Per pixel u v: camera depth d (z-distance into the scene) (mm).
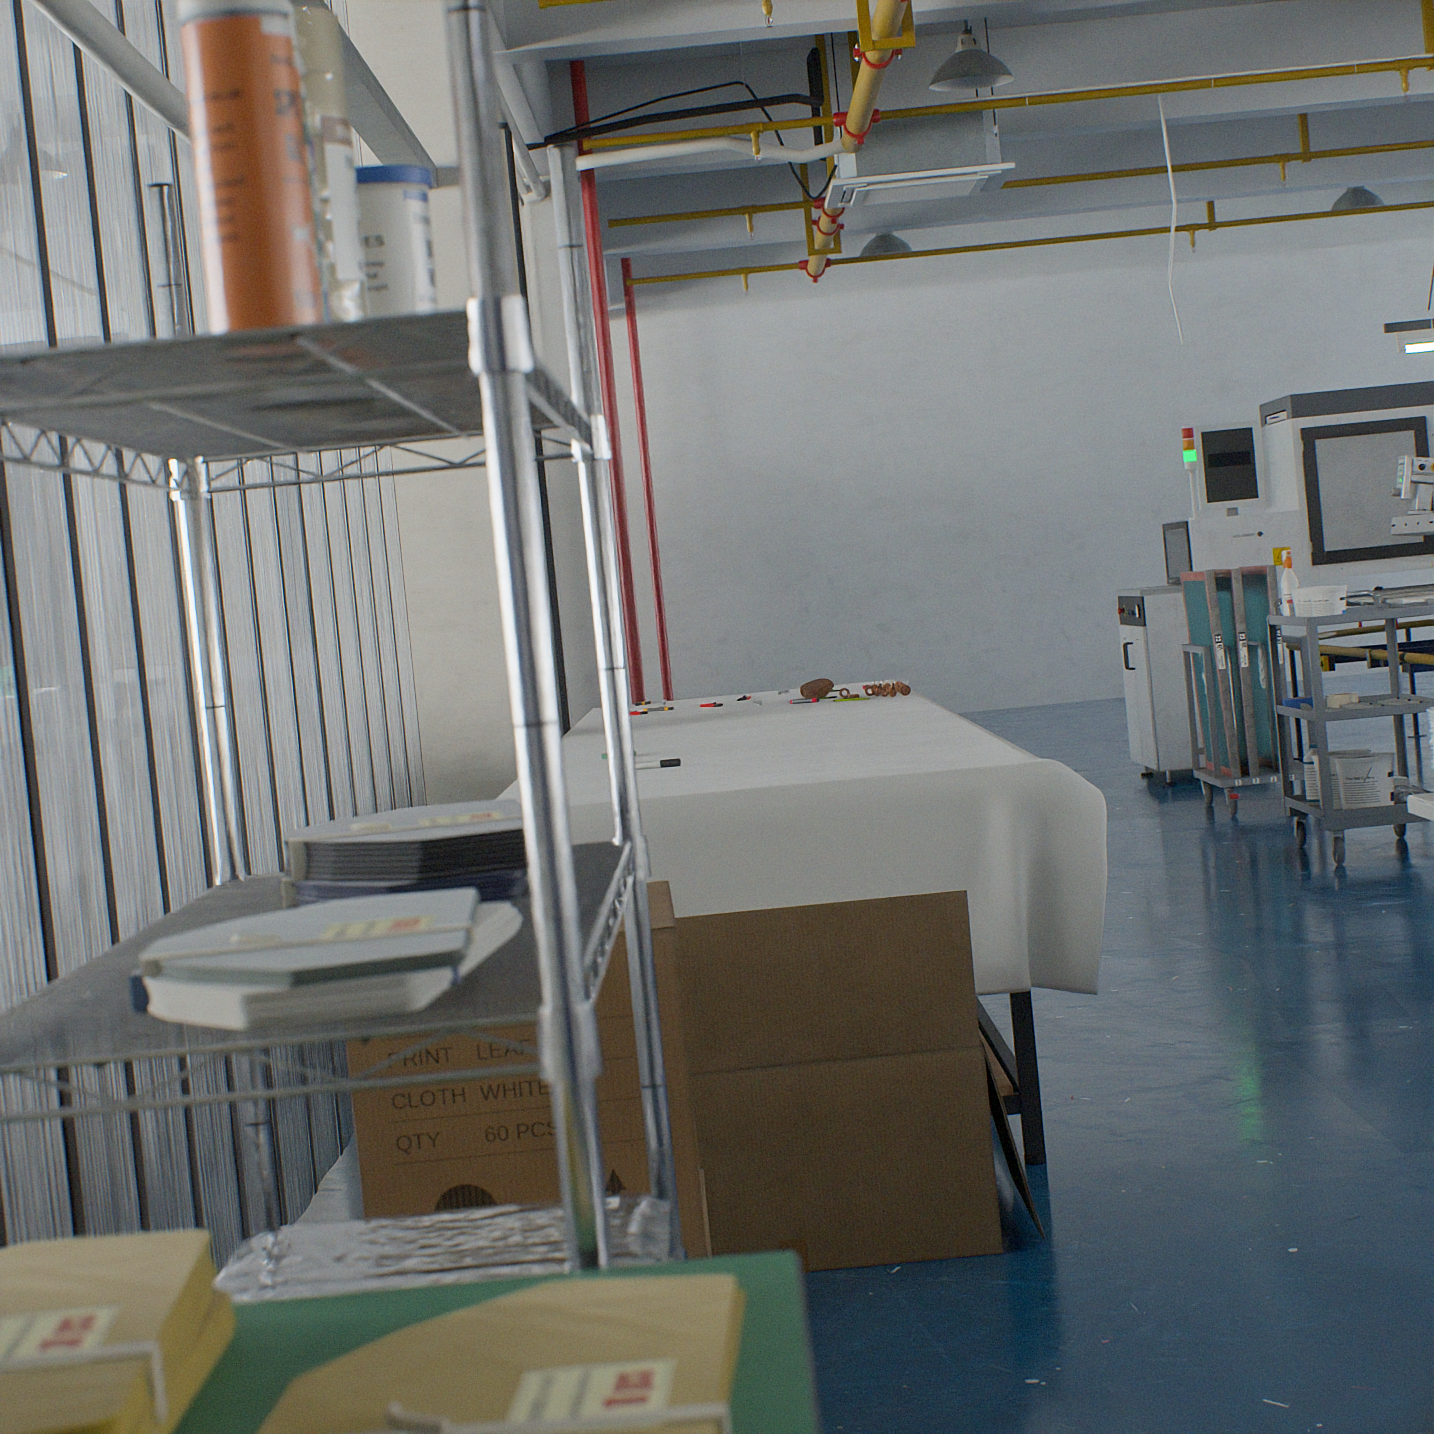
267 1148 2872
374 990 1758
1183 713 14873
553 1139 3543
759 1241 5185
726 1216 5183
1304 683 13076
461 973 1905
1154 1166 5794
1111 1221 5355
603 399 16320
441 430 2767
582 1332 1482
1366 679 23383
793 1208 5183
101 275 4489
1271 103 16511
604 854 2724
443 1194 3542
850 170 15598
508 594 1687
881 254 21661
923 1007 5157
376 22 8625
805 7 12632
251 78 1734
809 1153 5179
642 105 15308
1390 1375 4215
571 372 2842
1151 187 20405
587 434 2762
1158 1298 4774
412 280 2449
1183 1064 6897
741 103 15237
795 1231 5185
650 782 6277
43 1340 1379
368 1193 3540
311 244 1765
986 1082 5173
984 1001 8192
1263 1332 4509
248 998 1749
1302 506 14828
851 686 10610
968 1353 4553
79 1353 1342
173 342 1688
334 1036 1704
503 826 2426
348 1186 6391
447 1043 3536
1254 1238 5119
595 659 16502
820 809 5635
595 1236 1700
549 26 12639
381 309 2437
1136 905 10054
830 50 16506
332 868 2439
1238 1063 6840
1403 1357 4300
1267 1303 4677
